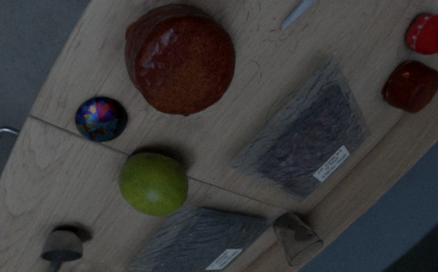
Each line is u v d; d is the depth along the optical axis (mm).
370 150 547
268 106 334
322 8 275
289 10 261
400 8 324
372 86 405
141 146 291
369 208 514
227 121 321
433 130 466
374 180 517
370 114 455
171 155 317
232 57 204
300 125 349
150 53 174
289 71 313
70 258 319
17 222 278
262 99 322
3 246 290
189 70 191
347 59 342
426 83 362
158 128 286
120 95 244
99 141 256
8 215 267
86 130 239
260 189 444
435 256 406
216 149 342
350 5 288
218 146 340
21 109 978
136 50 181
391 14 324
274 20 262
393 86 398
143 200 246
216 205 419
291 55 299
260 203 474
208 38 183
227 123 323
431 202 442
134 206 257
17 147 228
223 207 431
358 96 405
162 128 288
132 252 409
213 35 184
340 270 514
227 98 300
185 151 322
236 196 427
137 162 260
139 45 179
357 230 523
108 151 276
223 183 391
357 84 385
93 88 228
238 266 629
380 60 374
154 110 270
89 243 353
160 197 247
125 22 206
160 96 196
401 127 514
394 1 312
